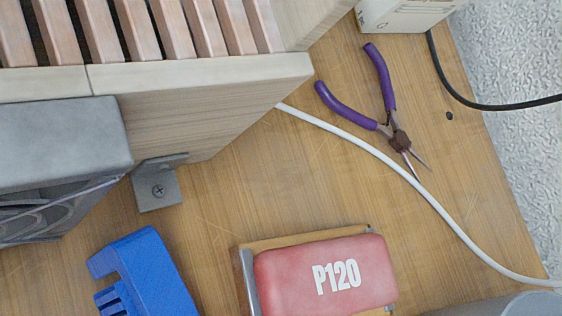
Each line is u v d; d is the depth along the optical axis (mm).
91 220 328
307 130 424
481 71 553
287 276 340
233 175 381
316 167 418
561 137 503
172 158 330
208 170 373
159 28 245
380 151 454
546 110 509
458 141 503
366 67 474
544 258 535
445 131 499
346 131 443
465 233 473
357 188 431
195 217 359
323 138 429
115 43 224
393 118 462
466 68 566
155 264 281
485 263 474
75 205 250
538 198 529
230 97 263
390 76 485
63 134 203
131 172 341
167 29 239
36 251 310
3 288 298
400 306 418
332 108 437
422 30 515
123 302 281
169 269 283
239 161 387
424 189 459
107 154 208
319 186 414
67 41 215
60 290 310
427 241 450
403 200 451
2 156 191
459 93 522
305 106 430
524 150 531
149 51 230
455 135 503
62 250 316
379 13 461
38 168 195
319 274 352
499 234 493
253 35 270
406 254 436
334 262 360
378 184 443
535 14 504
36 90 203
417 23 496
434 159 482
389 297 375
